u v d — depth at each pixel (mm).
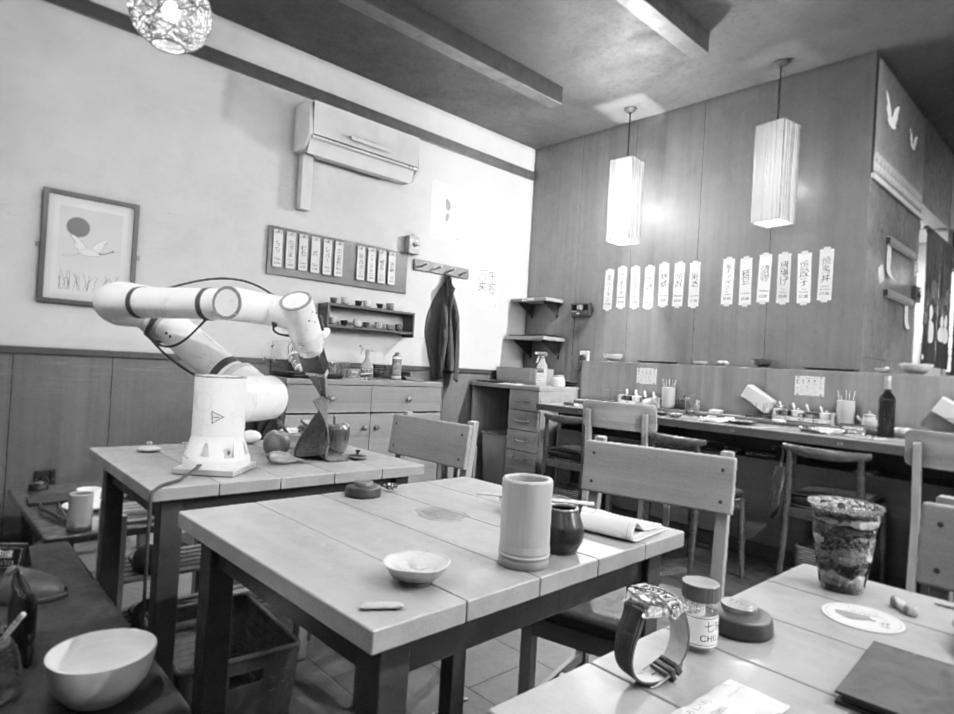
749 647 663
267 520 1052
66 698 887
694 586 643
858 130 3506
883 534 2905
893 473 3114
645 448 1666
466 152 4788
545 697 539
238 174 3607
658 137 4461
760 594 829
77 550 2871
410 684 1863
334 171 4034
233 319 1413
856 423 3280
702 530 3634
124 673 909
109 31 3136
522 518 867
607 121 4660
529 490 866
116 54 3161
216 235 3533
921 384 3078
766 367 3709
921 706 537
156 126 3300
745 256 3950
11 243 2893
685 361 4221
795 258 3724
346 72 4070
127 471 1388
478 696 1818
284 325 1506
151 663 967
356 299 4181
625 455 1692
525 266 5322
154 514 1345
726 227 4052
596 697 544
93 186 3111
